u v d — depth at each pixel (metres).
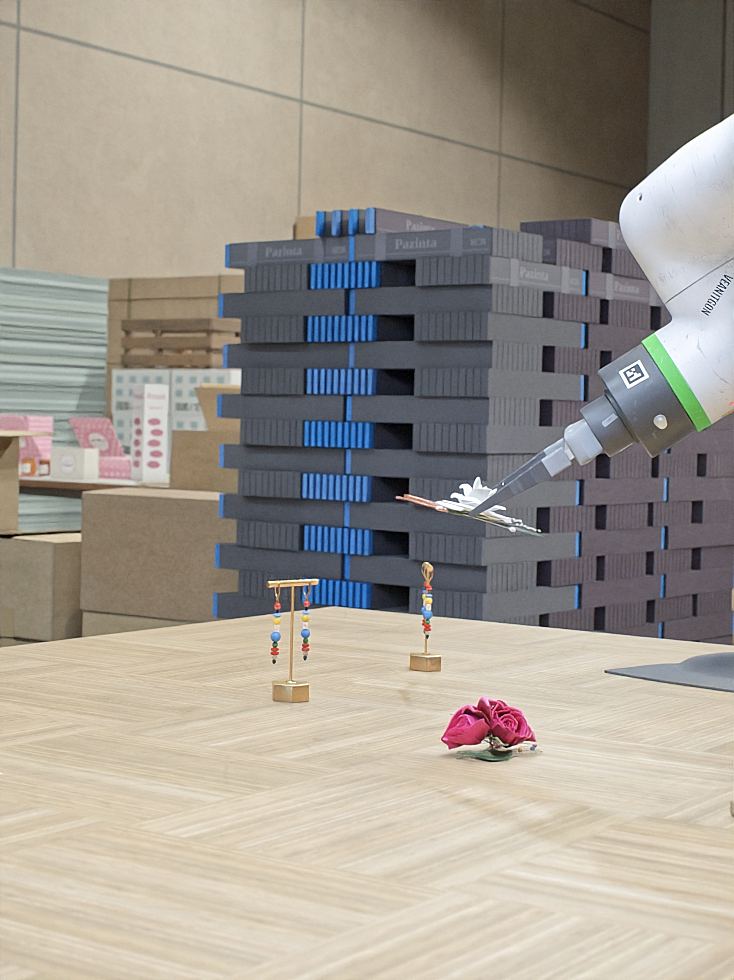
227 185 10.914
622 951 0.947
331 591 3.887
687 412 1.662
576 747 1.548
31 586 4.654
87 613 4.623
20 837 1.170
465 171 13.132
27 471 7.192
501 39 13.472
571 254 3.859
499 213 13.551
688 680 1.955
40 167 9.623
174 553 4.440
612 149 15.011
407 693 1.834
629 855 1.161
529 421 3.750
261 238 11.207
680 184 1.593
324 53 11.663
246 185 11.064
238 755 1.475
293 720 1.653
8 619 4.708
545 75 14.038
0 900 1.017
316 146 11.635
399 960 0.923
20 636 4.684
